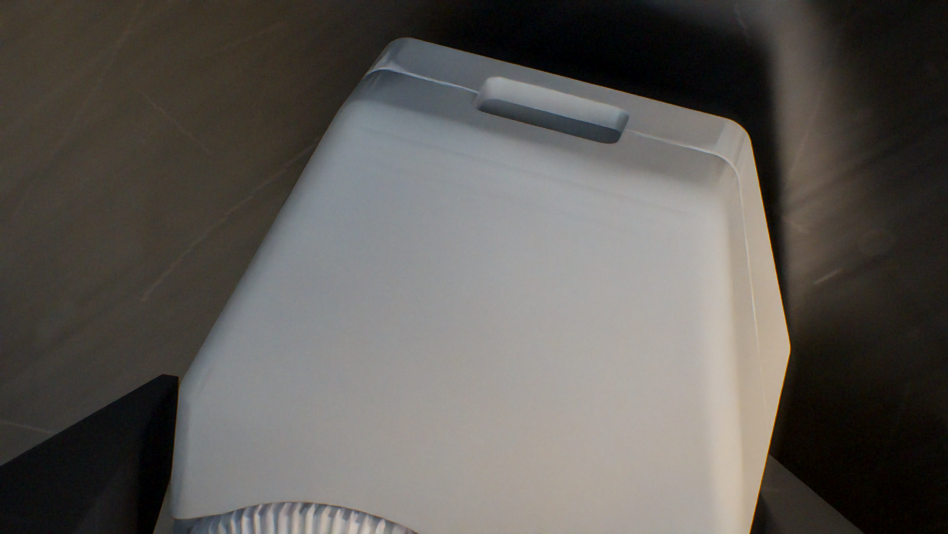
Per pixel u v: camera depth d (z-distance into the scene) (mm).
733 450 150
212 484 161
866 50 164
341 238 152
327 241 152
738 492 151
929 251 171
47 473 155
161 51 182
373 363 154
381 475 156
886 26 162
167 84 183
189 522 169
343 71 178
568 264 149
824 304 177
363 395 154
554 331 150
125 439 163
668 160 150
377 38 175
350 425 155
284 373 155
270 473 159
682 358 149
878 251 173
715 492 150
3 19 184
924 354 177
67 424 207
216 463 160
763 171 172
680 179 148
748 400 155
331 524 159
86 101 186
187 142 186
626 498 152
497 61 160
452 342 152
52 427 208
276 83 180
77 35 183
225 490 161
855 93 166
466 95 154
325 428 156
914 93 165
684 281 147
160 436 172
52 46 184
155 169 188
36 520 148
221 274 192
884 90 165
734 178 152
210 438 159
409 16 173
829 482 185
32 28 184
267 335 155
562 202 148
